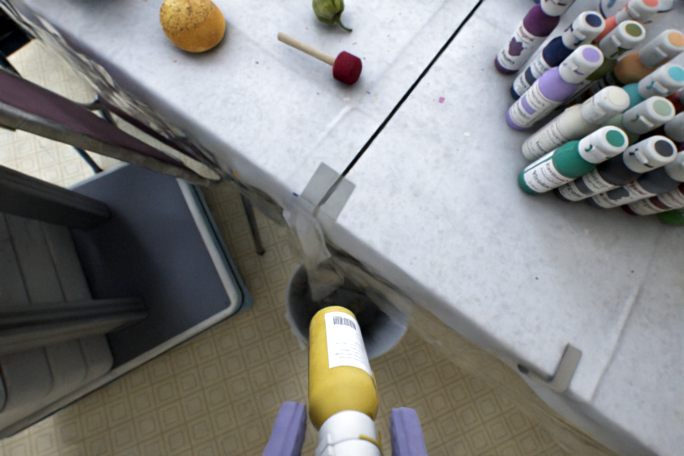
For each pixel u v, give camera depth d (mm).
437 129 336
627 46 260
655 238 314
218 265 775
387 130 332
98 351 675
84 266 758
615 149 226
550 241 309
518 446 895
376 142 328
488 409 917
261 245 949
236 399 893
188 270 767
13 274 579
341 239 320
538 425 912
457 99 347
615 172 255
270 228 1030
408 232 304
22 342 457
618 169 253
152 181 823
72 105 485
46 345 533
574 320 289
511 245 305
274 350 932
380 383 922
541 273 299
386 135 331
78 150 916
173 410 879
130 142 441
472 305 288
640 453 280
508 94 352
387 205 310
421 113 340
